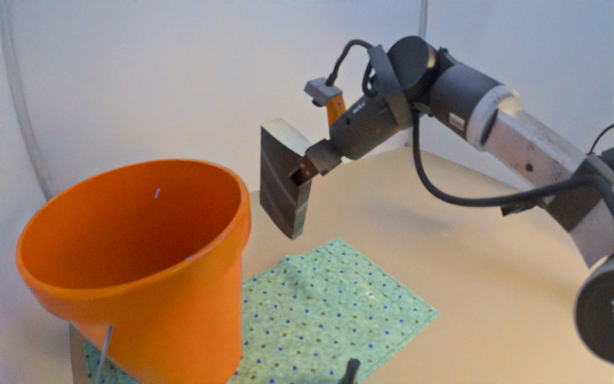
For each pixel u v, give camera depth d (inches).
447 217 29.64
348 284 21.60
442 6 36.12
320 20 30.30
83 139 21.81
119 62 21.07
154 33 21.70
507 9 28.54
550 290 19.08
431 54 8.67
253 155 33.03
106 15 18.71
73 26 17.53
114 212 14.91
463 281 21.28
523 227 27.33
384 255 24.67
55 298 6.68
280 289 21.26
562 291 18.72
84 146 22.08
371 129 11.77
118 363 10.17
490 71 33.98
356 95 38.27
